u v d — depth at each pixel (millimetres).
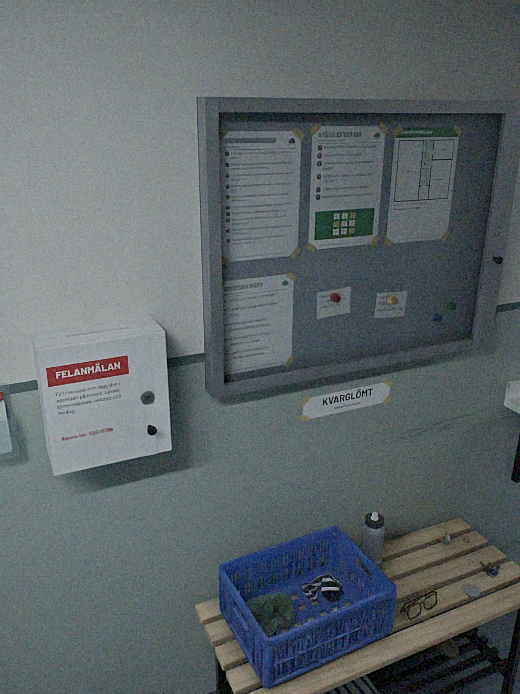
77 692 1728
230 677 1558
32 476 1446
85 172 1267
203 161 1329
